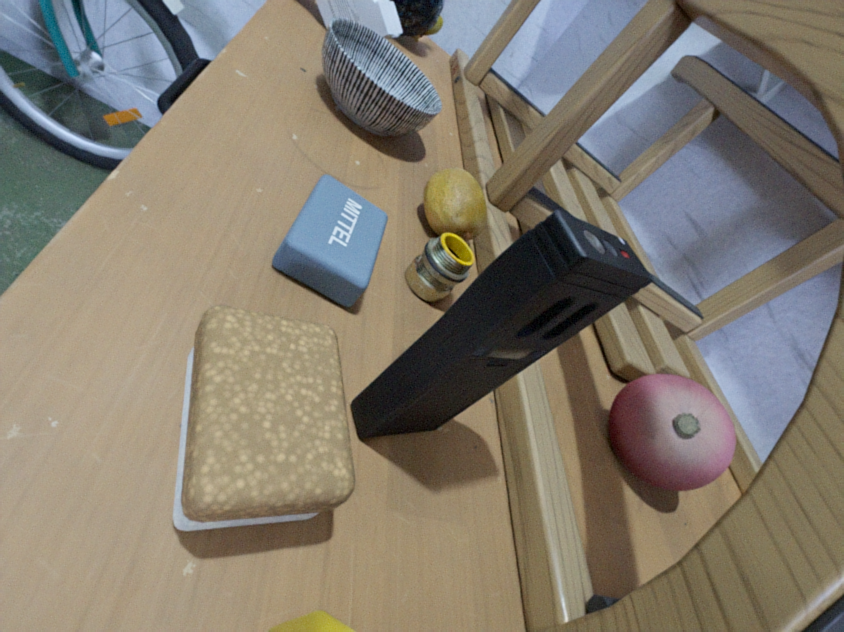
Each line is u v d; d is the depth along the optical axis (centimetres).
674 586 13.9
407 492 18.3
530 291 12.2
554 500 20.0
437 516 18.5
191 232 19.2
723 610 12.6
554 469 21.3
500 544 19.6
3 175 97.2
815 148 45.3
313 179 27.1
